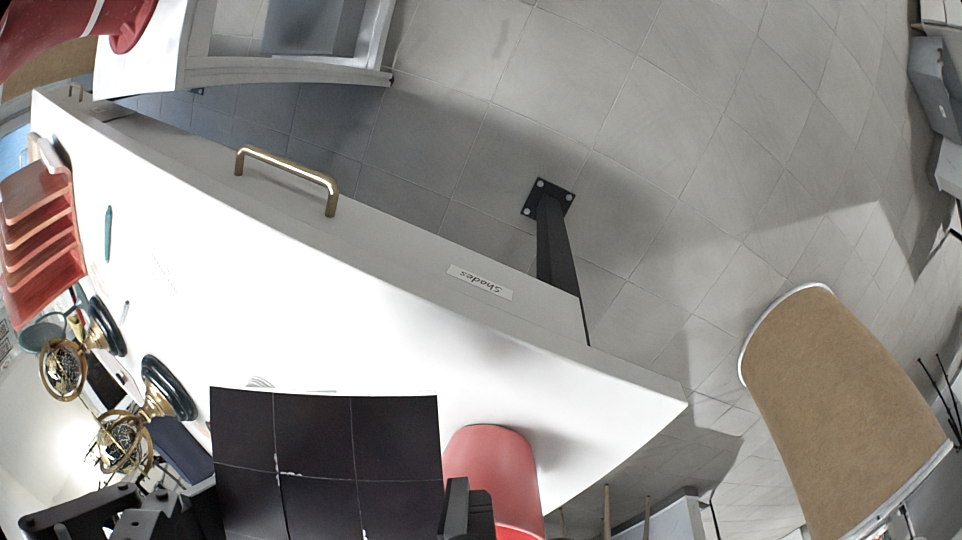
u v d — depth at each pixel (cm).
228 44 78.0
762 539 229.8
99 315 33.6
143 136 25.9
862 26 38.3
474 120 85.8
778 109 67.2
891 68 39.4
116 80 21.6
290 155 96.6
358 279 22.1
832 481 42.8
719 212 86.2
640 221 92.0
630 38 68.9
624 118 79.5
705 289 98.4
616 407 24.6
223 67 28.9
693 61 68.0
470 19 72.5
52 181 19.6
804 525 218.5
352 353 25.7
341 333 24.8
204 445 50.4
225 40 77.2
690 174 83.0
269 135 93.8
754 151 75.3
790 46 56.2
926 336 81.2
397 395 9.3
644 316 106.4
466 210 98.3
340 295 23.0
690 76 70.2
